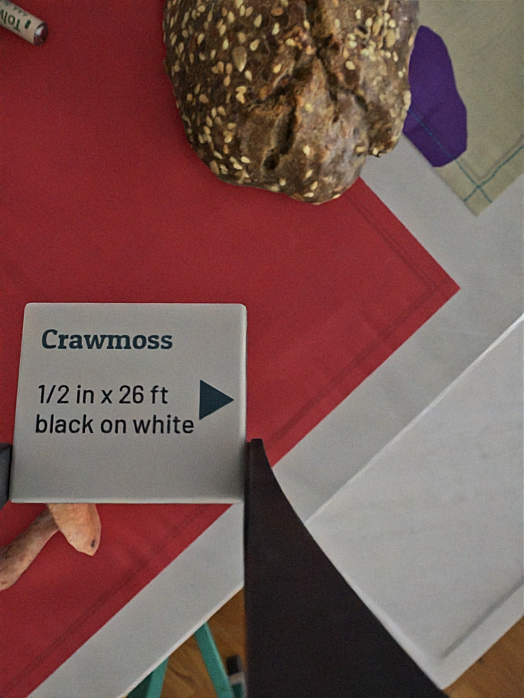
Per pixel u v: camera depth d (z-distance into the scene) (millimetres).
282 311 259
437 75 260
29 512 256
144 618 261
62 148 253
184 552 261
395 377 263
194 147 245
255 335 259
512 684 1217
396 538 807
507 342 807
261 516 110
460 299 264
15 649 258
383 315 261
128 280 256
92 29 252
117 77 253
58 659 259
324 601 80
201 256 257
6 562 232
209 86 223
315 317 260
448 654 811
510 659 1215
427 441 805
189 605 262
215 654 979
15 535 256
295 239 259
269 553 94
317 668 66
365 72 226
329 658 67
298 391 261
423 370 264
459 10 259
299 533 102
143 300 256
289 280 259
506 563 816
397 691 62
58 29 251
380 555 807
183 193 256
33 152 252
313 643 70
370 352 262
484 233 264
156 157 255
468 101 261
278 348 260
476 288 264
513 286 265
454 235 263
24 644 258
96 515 242
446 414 806
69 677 260
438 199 262
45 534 234
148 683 626
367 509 804
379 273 261
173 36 231
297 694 61
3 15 239
